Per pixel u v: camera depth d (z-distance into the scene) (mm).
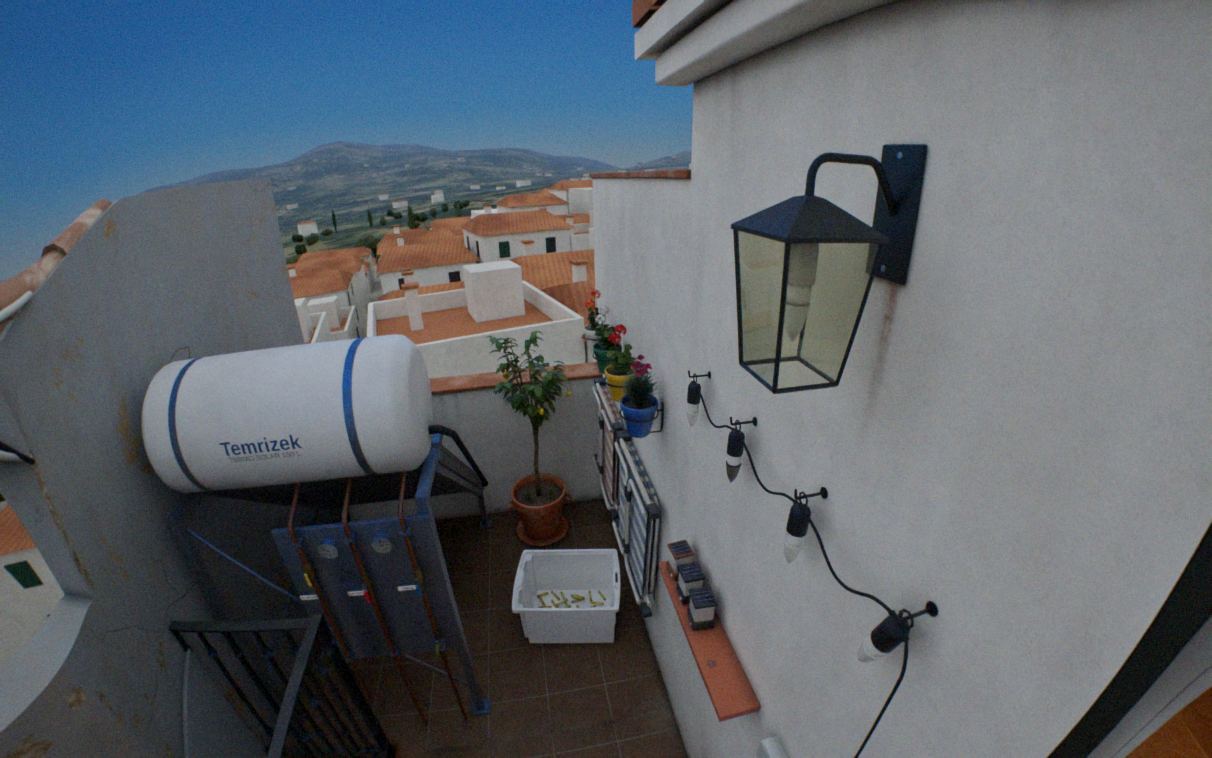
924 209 548
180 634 1383
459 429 3150
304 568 1518
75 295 997
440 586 1718
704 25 878
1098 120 301
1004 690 458
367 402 1417
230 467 1374
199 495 1567
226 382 1359
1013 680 447
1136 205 286
